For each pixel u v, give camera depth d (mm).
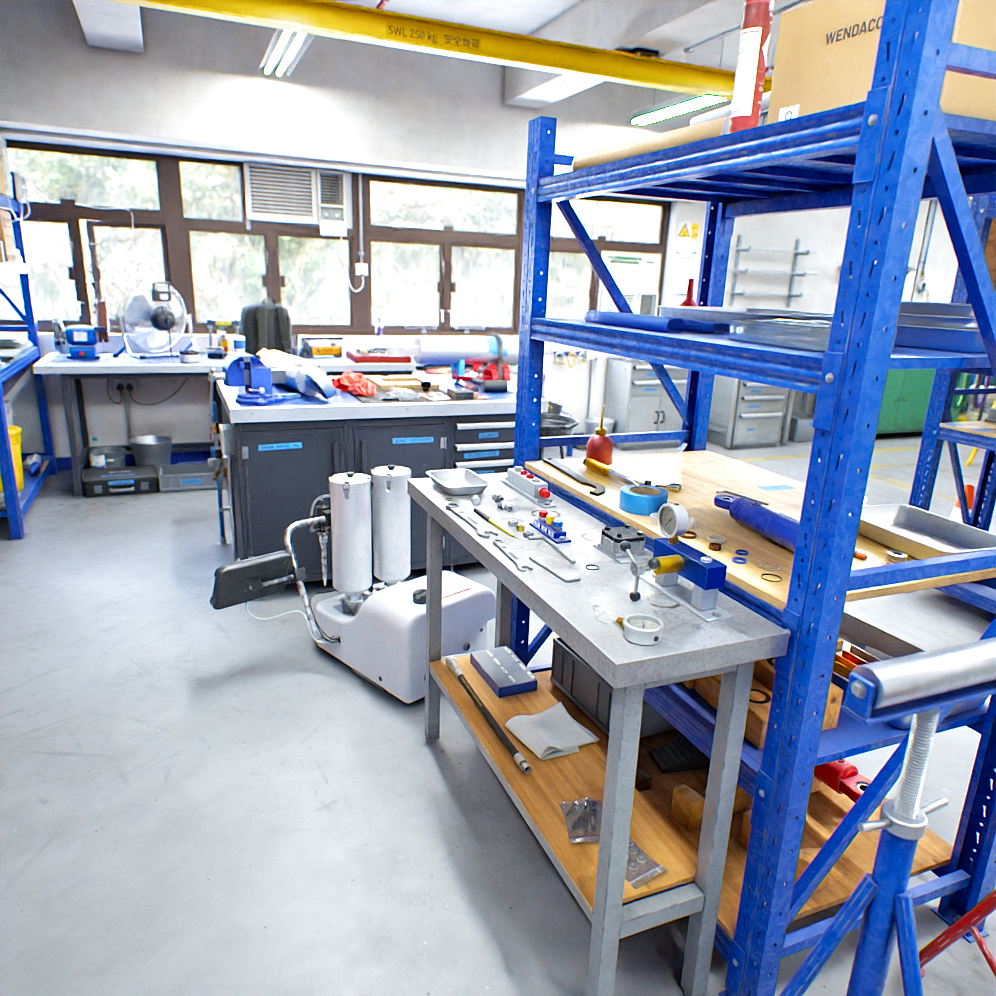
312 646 3078
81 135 4862
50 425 5377
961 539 1729
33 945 1695
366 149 5293
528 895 1877
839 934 1158
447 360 4240
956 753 2532
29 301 5086
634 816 1725
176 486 5116
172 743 2420
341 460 3430
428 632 2362
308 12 3553
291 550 2875
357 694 2739
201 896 1839
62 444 5484
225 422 3867
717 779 1461
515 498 2107
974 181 1659
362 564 2906
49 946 1693
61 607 3343
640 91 5952
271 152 5208
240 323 5109
